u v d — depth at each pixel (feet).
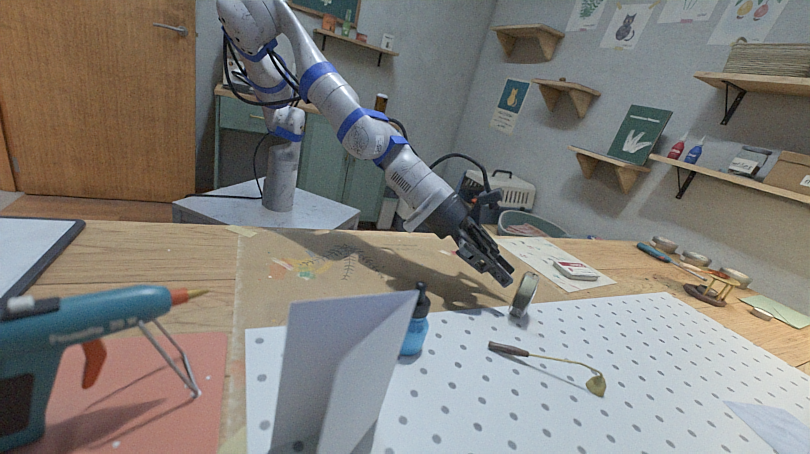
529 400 1.280
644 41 5.208
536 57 7.088
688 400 1.504
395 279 1.844
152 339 0.827
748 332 2.324
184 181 6.954
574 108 6.237
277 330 1.296
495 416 1.176
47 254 1.338
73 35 5.367
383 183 7.726
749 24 4.138
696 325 2.217
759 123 4.023
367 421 0.960
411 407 1.128
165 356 0.865
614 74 5.601
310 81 1.821
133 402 0.923
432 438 1.045
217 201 3.417
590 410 1.309
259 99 2.665
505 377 1.361
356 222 4.133
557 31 6.376
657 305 2.358
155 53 5.853
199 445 0.866
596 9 5.932
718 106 4.373
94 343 0.792
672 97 4.840
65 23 5.272
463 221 1.747
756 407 1.573
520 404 1.252
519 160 7.385
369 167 7.402
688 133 4.650
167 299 0.850
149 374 1.007
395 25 7.634
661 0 5.021
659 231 4.913
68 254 1.408
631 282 2.650
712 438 1.329
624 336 1.872
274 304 1.429
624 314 2.113
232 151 7.463
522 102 7.376
